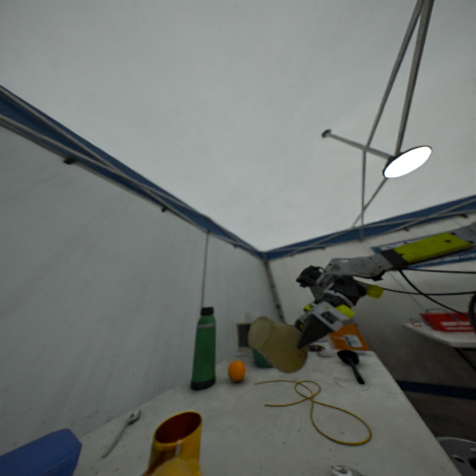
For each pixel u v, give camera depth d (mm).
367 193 1696
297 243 2456
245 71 769
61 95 680
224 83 801
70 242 555
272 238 2432
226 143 1079
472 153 1310
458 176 1464
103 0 507
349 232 2104
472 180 1490
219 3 559
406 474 214
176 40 624
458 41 857
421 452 242
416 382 1154
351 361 552
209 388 497
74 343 452
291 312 1904
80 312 492
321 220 2044
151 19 563
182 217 1210
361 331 1471
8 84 619
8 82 616
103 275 591
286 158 1358
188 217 1290
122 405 473
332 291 299
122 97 740
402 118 649
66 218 581
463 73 1006
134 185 961
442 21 756
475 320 198
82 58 613
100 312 532
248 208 1700
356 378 461
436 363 1155
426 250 234
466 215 1547
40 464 215
